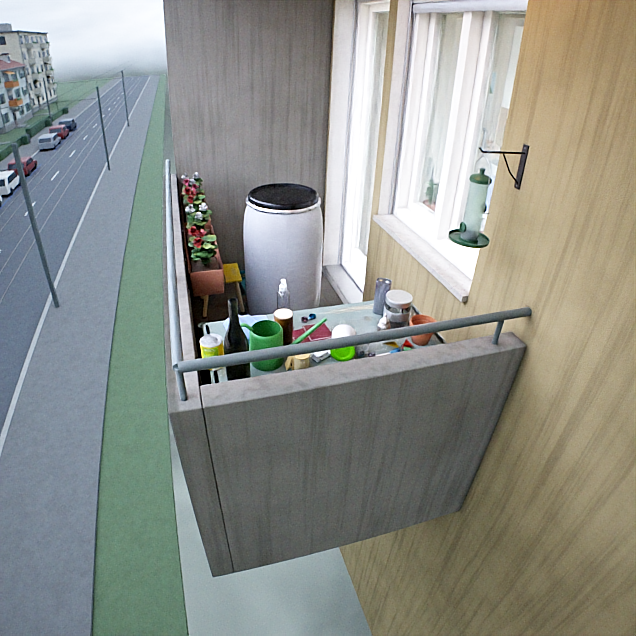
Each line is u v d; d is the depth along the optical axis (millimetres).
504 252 1635
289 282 2708
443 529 2362
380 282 1741
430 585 2589
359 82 3090
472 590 2108
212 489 1487
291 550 1880
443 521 2353
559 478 1471
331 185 3538
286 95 3086
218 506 1550
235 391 1332
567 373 1397
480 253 1780
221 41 2756
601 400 1266
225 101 2986
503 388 1676
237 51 2822
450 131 1991
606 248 1185
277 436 1431
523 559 1695
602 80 1087
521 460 1672
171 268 1685
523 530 1686
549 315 1450
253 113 3090
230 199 3395
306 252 2647
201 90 2896
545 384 1506
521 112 1416
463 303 1950
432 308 2219
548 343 1470
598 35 1064
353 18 2858
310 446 1508
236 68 2883
